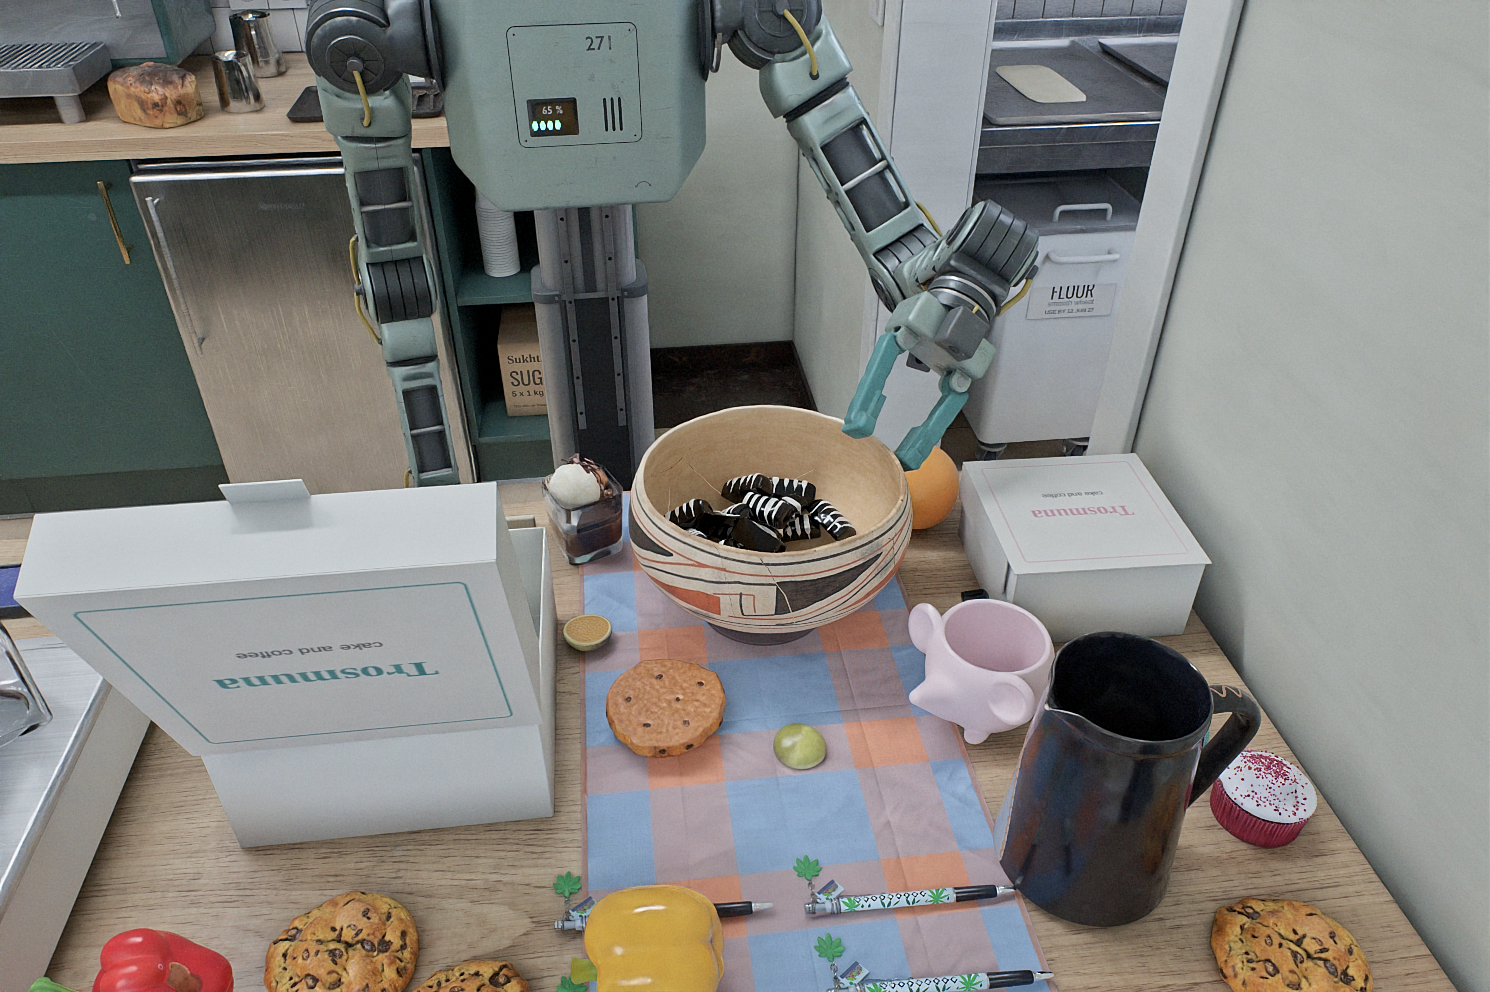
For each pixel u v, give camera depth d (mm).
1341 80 753
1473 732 676
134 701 630
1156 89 2397
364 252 1337
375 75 1145
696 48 1186
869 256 1277
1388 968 698
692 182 2889
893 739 852
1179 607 930
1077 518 950
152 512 548
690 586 848
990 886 735
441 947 709
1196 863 761
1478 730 672
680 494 1006
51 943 686
